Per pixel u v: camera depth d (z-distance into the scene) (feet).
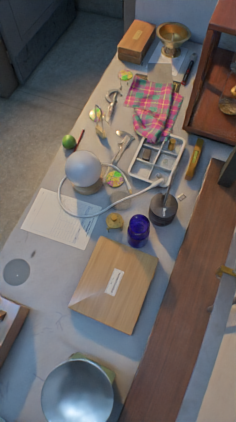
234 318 2.242
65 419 1.821
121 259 2.679
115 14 8.129
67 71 7.387
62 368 1.928
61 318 2.607
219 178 2.926
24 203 5.978
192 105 2.907
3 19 5.684
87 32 7.985
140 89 3.597
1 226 5.795
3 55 6.305
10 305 2.380
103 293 2.567
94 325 2.578
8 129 6.717
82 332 2.558
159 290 2.680
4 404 2.340
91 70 7.377
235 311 2.283
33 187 6.116
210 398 2.023
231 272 1.484
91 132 3.385
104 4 7.966
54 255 2.831
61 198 3.064
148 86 3.618
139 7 3.848
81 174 2.738
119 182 3.097
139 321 2.582
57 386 1.902
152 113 3.430
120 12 8.014
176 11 3.701
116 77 3.709
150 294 2.668
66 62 7.518
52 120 6.784
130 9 3.911
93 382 1.908
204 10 3.547
